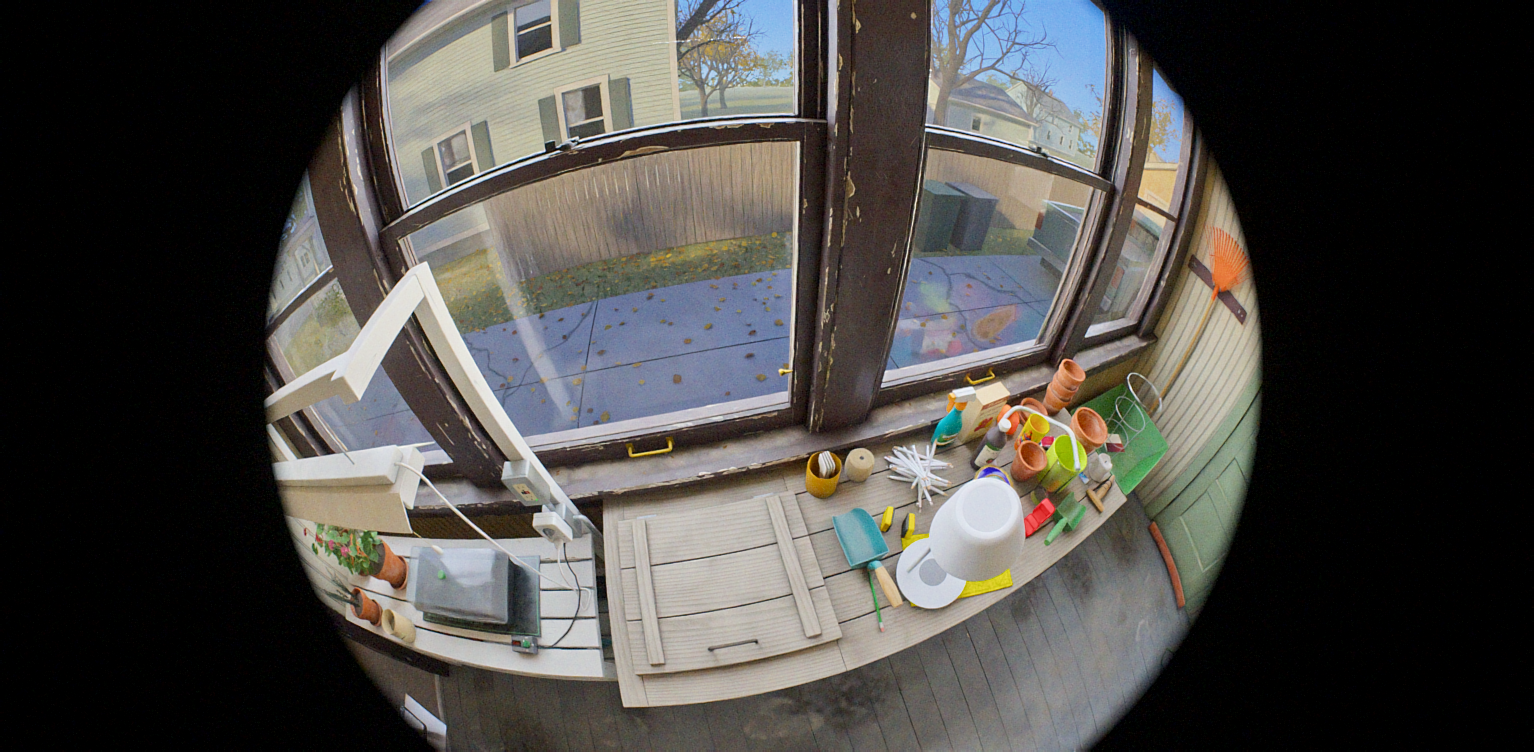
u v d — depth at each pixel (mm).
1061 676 935
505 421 624
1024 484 929
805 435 1035
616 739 936
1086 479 887
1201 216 794
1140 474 1150
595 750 870
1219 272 749
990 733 838
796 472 1018
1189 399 1138
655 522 888
